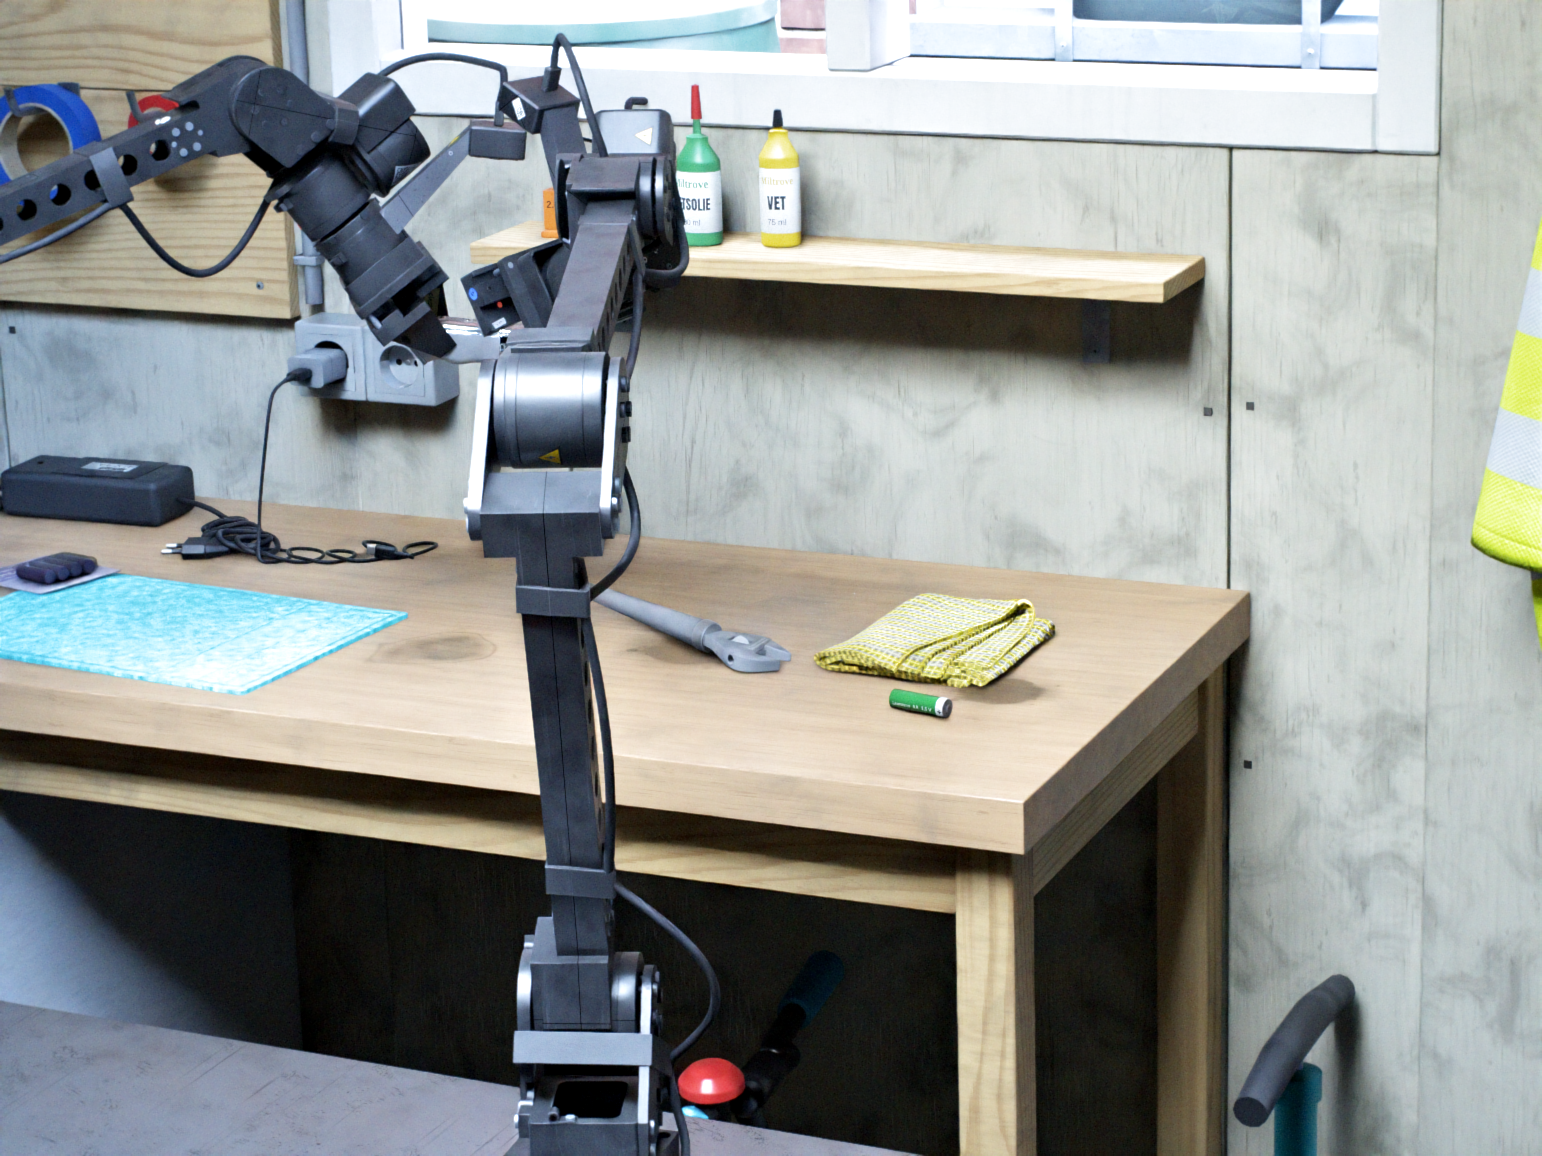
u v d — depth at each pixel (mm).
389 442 3310
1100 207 2968
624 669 2846
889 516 3122
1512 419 2759
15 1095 2536
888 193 3041
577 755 2144
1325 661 2994
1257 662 3019
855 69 3017
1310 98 2865
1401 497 2929
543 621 2092
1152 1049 3157
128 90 3305
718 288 3130
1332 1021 3079
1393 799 3002
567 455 2110
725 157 3094
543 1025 2238
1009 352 3035
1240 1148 3148
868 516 3130
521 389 2100
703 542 3197
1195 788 3012
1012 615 2889
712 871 2693
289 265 3285
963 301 3040
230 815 2862
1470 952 3011
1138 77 2943
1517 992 3003
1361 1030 3070
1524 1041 3012
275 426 3356
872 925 3239
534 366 2108
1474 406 2884
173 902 3264
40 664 2908
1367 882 3032
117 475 3310
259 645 2926
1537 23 2782
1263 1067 2849
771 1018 3309
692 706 2751
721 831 2681
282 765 2828
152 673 2863
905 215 3040
